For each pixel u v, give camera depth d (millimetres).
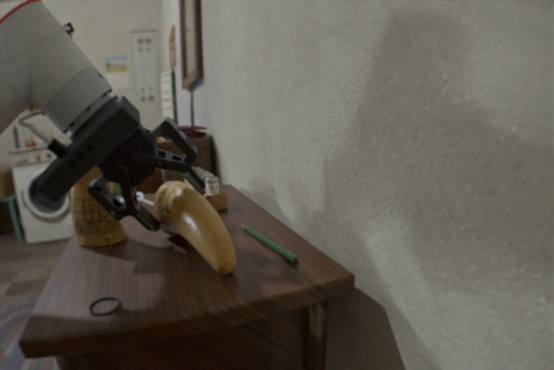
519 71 164
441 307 248
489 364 201
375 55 290
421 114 249
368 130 318
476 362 213
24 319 1434
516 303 182
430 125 242
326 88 380
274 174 574
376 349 341
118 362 280
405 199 281
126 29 2994
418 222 268
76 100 304
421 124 251
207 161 1011
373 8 279
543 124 156
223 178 964
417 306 276
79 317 259
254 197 699
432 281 257
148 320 261
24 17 258
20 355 1161
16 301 1604
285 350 352
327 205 414
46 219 2513
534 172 166
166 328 264
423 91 243
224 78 823
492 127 190
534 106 159
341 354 419
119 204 408
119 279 333
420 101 248
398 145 281
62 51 290
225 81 817
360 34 304
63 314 261
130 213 395
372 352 349
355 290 373
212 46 919
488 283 204
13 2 2466
